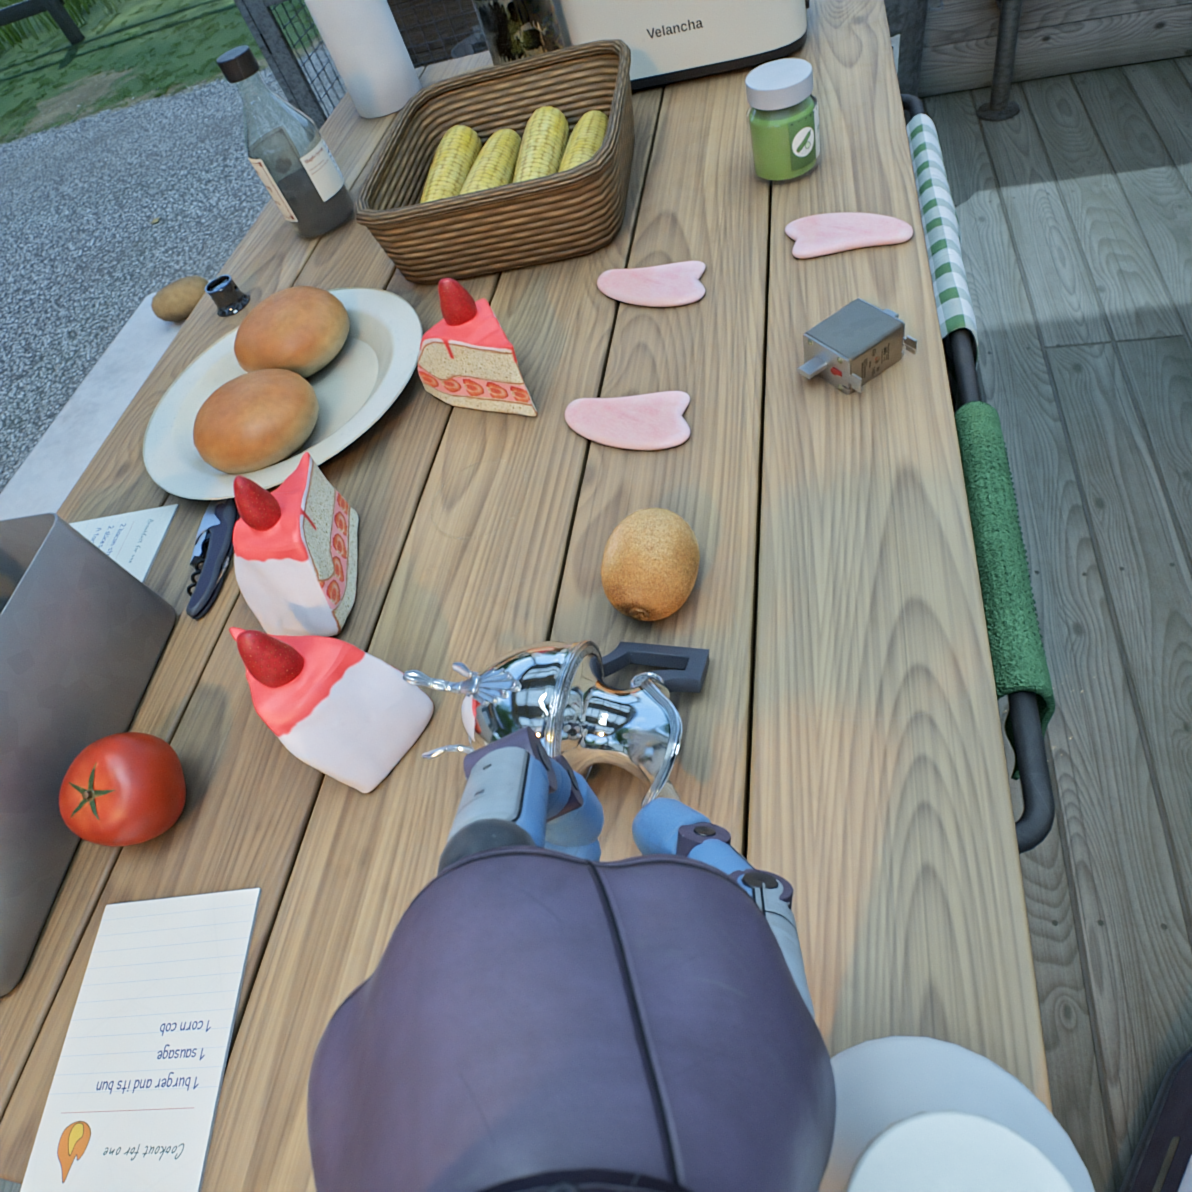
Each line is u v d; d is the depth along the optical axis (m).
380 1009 0.113
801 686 0.404
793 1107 0.107
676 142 0.765
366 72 0.949
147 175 3.654
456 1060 0.099
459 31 2.362
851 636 0.413
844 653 0.408
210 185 3.366
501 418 0.584
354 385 0.649
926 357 0.516
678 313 0.606
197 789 0.458
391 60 0.952
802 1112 0.108
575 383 0.587
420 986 0.110
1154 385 1.533
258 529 0.469
